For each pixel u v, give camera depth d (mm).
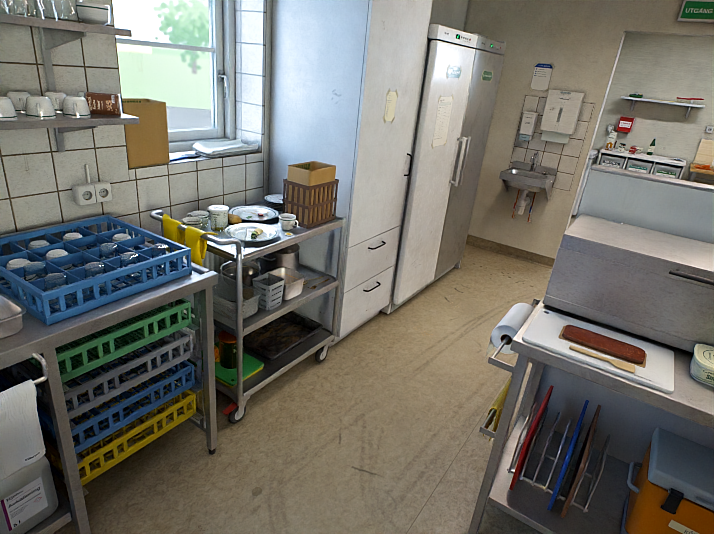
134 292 1532
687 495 1414
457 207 3668
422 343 3033
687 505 1423
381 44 2250
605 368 1304
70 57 1697
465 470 2096
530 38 4039
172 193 2231
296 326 2751
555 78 4022
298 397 2433
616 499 1755
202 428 2011
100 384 1628
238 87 2593
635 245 1484
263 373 2320
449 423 2367
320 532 1752
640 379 1264
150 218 2172
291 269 2407
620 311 1498
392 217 2908
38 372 1433
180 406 1884
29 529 1471
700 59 5591
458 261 4119
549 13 3908
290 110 2516
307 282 2492
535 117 4105
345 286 2675
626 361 1339
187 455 2018
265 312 2180
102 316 1372
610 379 1290
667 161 5689
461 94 3072
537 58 4054
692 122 5804
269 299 2166
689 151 5903
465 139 3213
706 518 1403
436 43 2590
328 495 1904
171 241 1717
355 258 2673
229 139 2680
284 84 2488
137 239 1766
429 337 3110
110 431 1632
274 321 2777
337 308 2631
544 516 1655
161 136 2112
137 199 2090
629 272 1451
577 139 4063
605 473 1869
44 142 1710
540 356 1383
